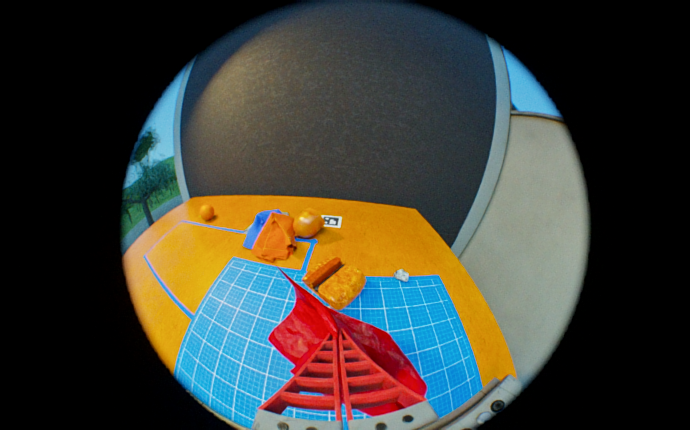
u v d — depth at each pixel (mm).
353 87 433
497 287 612
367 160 664
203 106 269
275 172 671
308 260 323
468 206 813
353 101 481
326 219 515
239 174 644
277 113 478
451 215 859
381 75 385
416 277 307
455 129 523
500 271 622
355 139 599
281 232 361
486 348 117
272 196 680
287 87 395
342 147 622
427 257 383
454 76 306
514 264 503
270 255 292
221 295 172
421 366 126
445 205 813
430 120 516
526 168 370
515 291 433
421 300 248
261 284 231
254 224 361
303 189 743
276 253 305
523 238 451
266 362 107
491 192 733
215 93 254
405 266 343
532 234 374
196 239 276
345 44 251
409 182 731
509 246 575
